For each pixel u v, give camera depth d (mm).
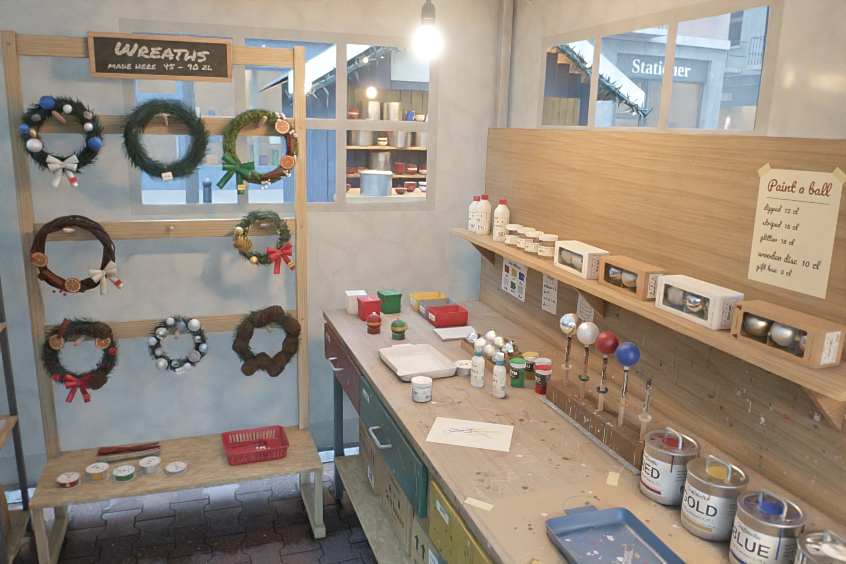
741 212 1553
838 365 1283
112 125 2410
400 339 2430
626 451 1568
